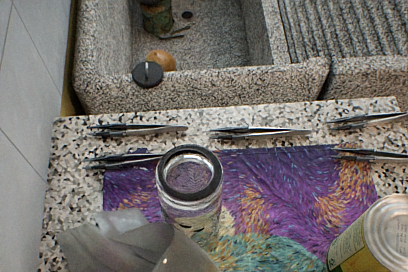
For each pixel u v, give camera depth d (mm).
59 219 429
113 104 577
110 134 467
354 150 449
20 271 365
